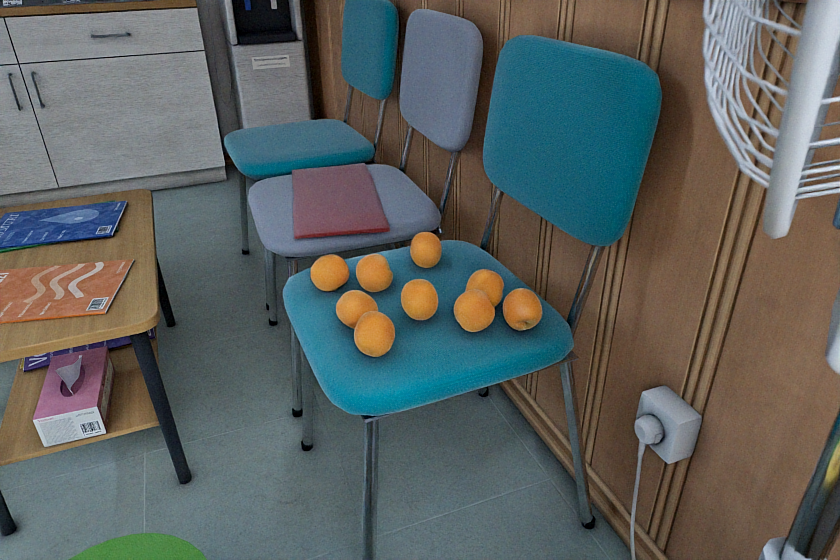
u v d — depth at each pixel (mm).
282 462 1332
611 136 849
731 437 854
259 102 2704
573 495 1239
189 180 2858
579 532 1162
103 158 2623
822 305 686
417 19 1449
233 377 1596
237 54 2583
